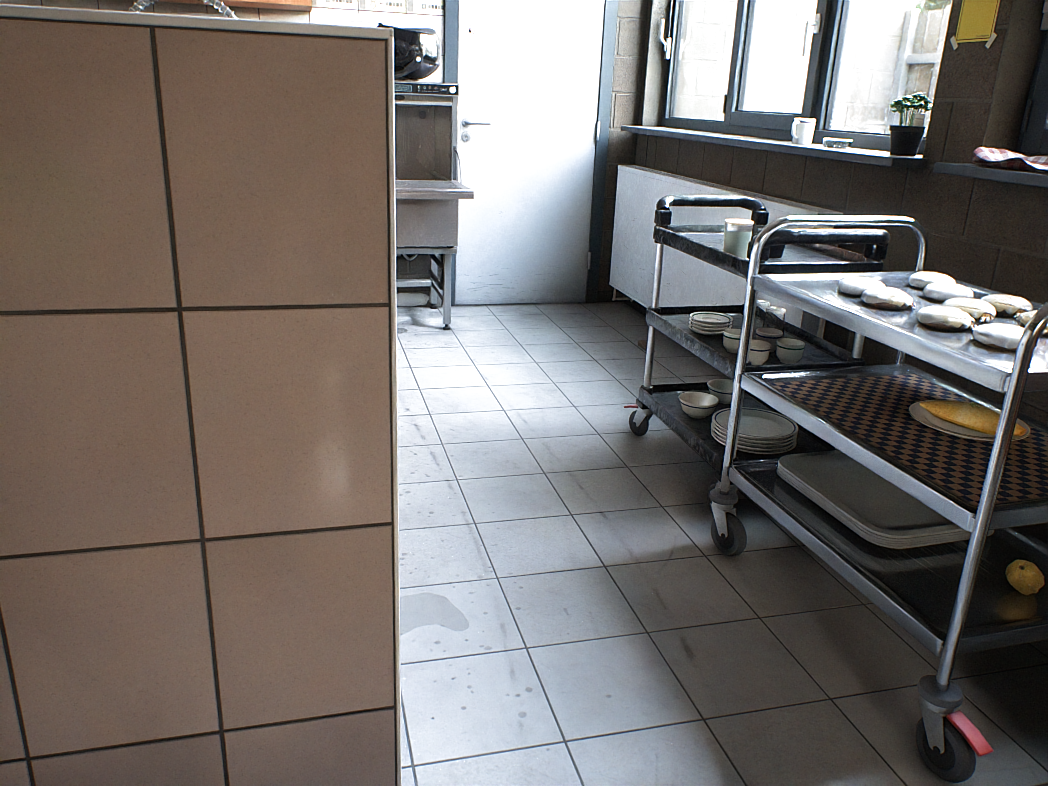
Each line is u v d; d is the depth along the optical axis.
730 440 2.271
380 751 1.023
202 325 0.802
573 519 2.525
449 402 3.434
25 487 0.810
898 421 1.922
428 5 4.426
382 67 0.767
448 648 1.910
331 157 0.782
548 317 4.837
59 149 0.723
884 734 1.704
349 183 0.793
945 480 1.622
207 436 0.839
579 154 4.891
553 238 5.020
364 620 0.956
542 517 2.529
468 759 1.594
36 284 0.753
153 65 0.722
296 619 0.933
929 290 1.936
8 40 0.688
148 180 0.749
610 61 4.751
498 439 3.085
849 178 3.059
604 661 1.889
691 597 2.149
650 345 3.018
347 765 1.017
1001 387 1.403
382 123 0.783
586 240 5.078
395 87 3.938
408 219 4.157
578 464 2.903
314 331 0.832
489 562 2.270
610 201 5.051
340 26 0.747
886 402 2.044
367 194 0.801
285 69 0.747
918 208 2.724
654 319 2.916
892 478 1.667
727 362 2.423
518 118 4.734
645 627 2.019
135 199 0.751
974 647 1.593
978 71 2.459
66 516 0.830
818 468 2.247
